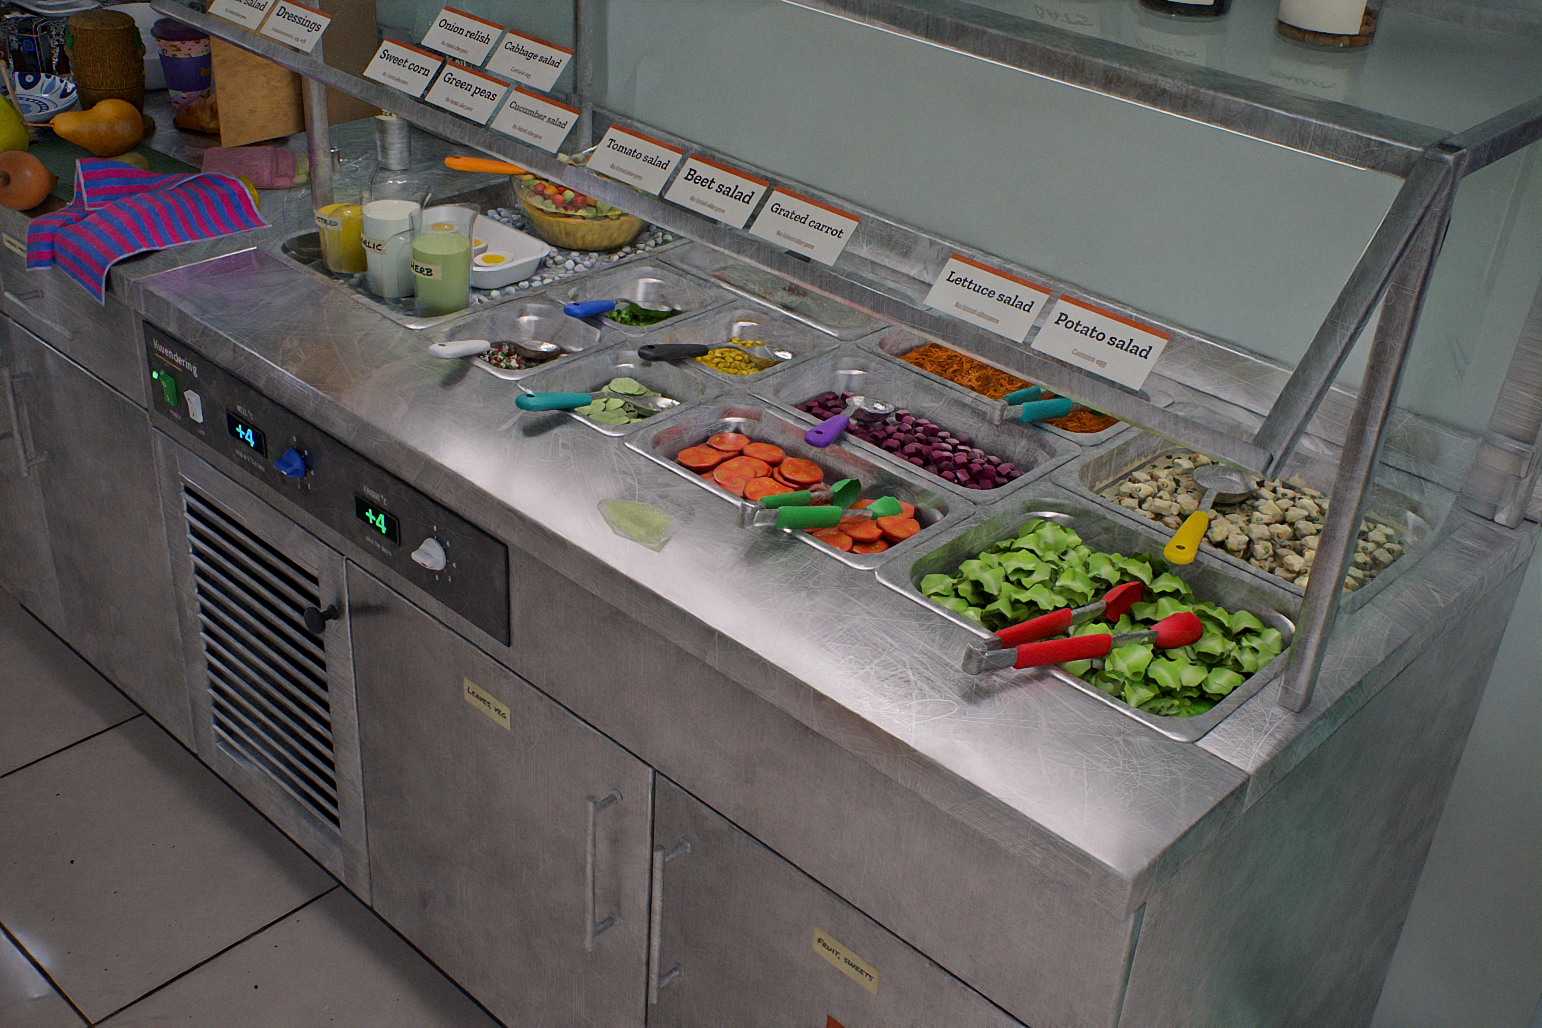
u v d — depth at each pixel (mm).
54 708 2607
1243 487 1729
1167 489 1706
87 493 2274
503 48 1565
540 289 1967
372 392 1722
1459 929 1882
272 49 1720
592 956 1752
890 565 1491
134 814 2412
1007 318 1209
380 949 2218
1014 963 1299
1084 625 1463
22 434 2282
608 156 1452
